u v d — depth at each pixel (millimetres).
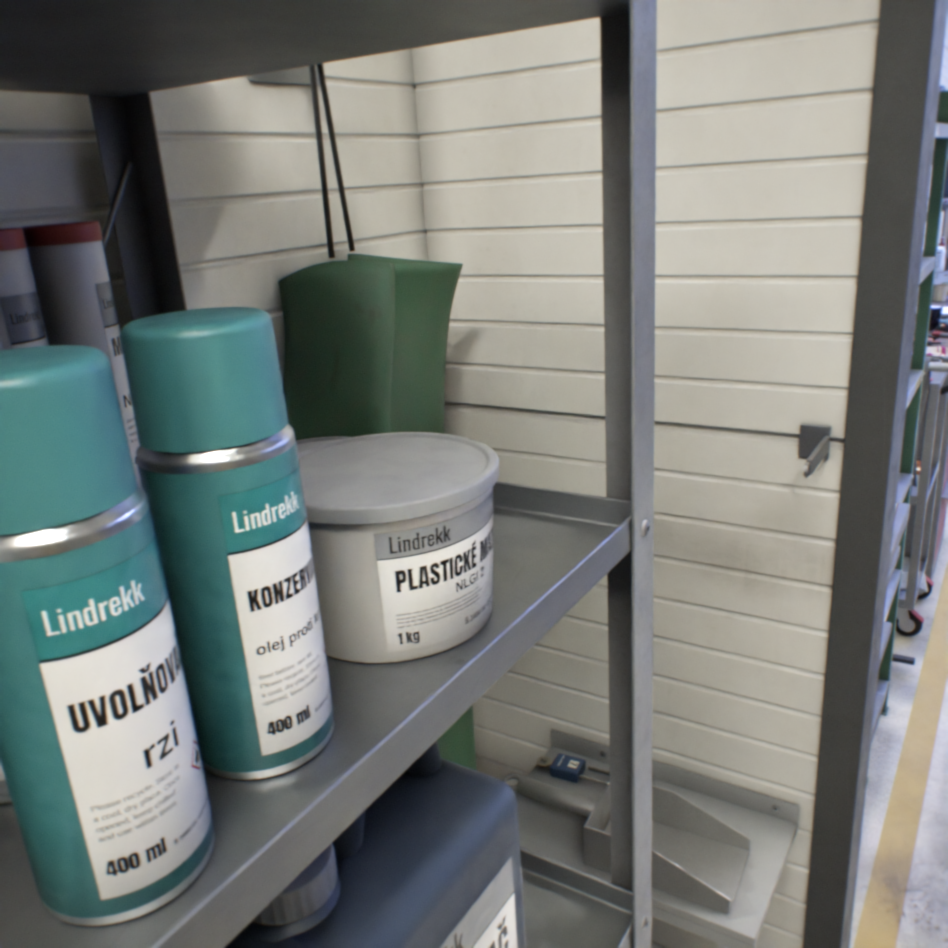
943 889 2054
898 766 2474
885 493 989
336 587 458
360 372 982
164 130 836
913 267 934
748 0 912
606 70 539
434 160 1171
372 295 976
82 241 642
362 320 976
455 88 1122
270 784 382
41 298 653
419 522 445
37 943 308
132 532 287
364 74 1066
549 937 727
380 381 986
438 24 516
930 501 3283
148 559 296
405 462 504
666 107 990
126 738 294
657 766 1286
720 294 1023
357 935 455
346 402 987
